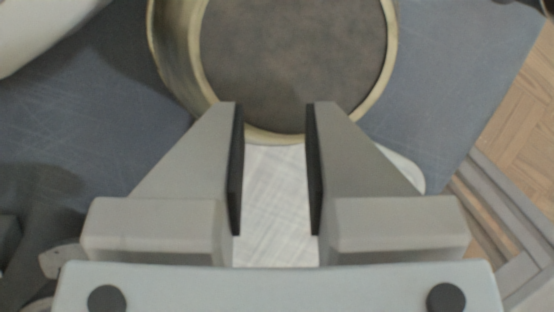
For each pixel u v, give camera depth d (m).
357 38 0.121
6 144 0.209
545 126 1.290
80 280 0.062
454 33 0.211
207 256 0.074
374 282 0.063
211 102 0.122
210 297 0.061
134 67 0.202
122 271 0.064
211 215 0.077
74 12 0.134
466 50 0.215
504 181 0.479
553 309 0.371
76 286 0.061
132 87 0.206
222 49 0.117
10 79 0.195
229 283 0.063
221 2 0.112
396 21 0.120
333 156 0.096
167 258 0.074
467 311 0.059
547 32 1.150
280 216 0.242
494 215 0.484
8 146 0.210
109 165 0.222
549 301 0.363
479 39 0.213
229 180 0.096
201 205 0.079
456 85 0.223
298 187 0.235
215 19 0.114
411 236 0.074
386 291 0.062
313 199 0.095
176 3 0.124
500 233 1.456
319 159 0.100
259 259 0.253
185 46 0.118
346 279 0.064
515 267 0.390
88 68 0.199
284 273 0.065
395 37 0.121
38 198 0.225
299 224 0.245
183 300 0.061
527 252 0.392
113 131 0.214
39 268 0.246
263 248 0.250
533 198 1.410
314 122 0.110
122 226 0.075
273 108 0.126
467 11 0.206
